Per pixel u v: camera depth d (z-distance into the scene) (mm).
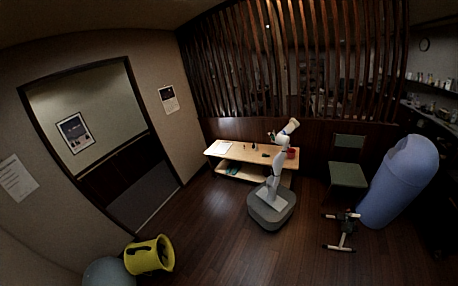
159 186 2134
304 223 1111
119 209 1701
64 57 522
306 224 1093
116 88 1867
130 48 1037
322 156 1396
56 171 572
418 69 866
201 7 1038
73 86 1205
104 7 494
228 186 1880
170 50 1497
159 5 789
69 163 1249
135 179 2351
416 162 369
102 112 1710
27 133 364
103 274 494
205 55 1504
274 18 1035
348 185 918
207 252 1068
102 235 857
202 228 1336
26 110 340
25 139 351
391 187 555
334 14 636
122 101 2014
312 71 4852
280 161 951
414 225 445
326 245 803
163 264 839
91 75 1423
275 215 1050
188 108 1958
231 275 832
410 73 1033
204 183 2032
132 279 644
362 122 946
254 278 773
